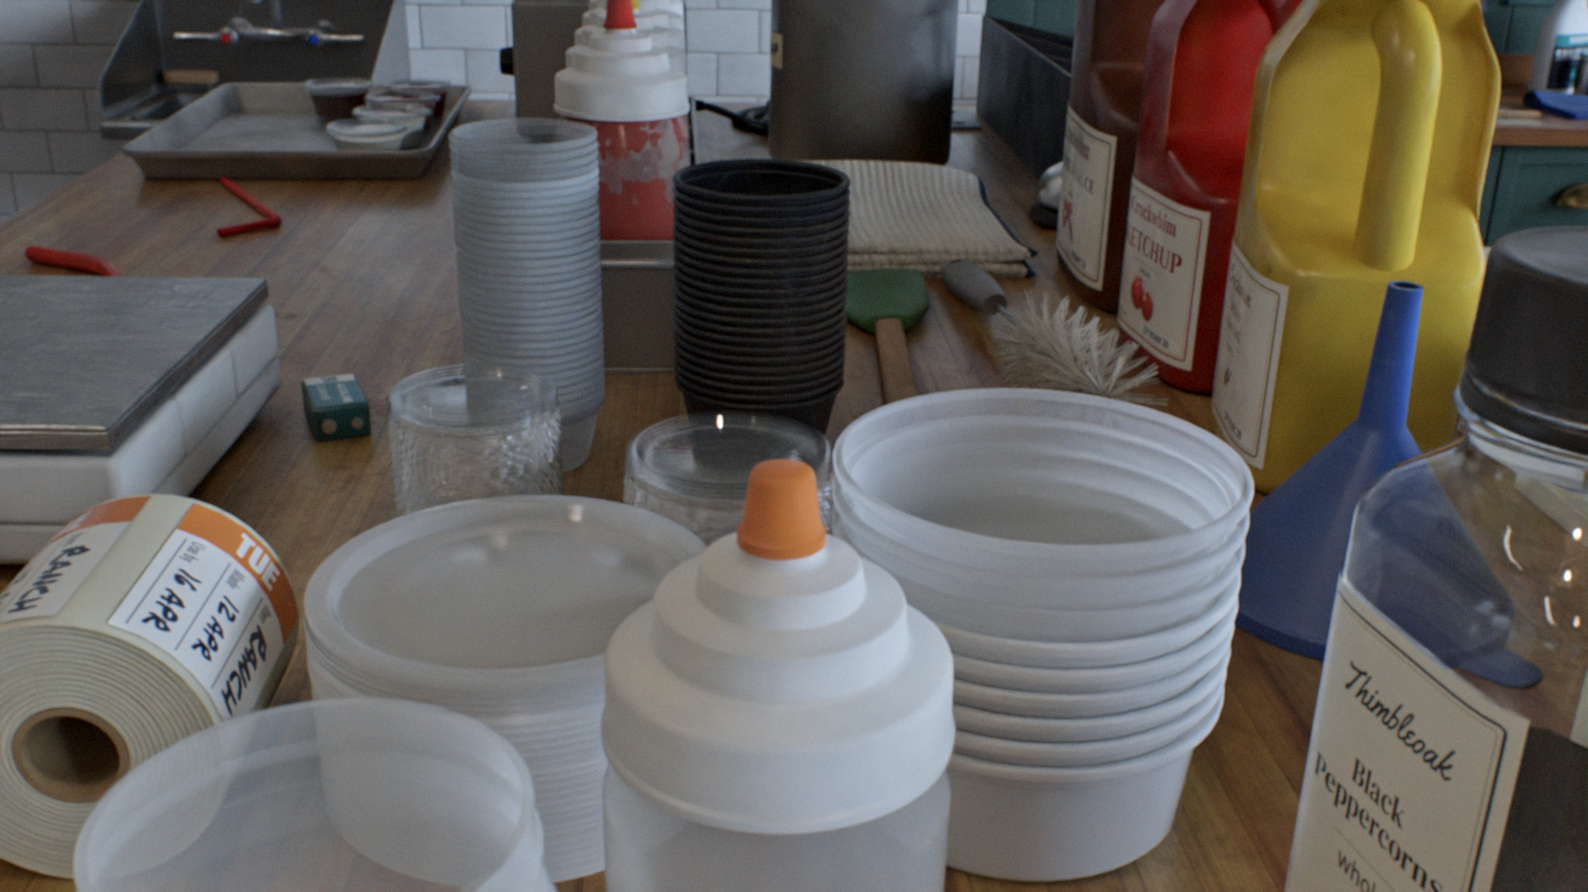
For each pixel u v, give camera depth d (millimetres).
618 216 792
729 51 2852
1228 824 456
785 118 1266
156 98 2664
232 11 2728
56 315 675
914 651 298
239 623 435
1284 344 651
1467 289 634
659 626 290
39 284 718
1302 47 654
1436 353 643
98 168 1244
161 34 2736
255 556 463
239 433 694
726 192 676
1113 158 899
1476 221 667
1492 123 655
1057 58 1282
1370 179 628
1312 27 651
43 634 392
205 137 1364
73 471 560
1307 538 560
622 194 788
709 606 288
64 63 2784
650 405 770
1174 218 784
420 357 830
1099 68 923
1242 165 780
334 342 850
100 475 561
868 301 906
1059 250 1012
